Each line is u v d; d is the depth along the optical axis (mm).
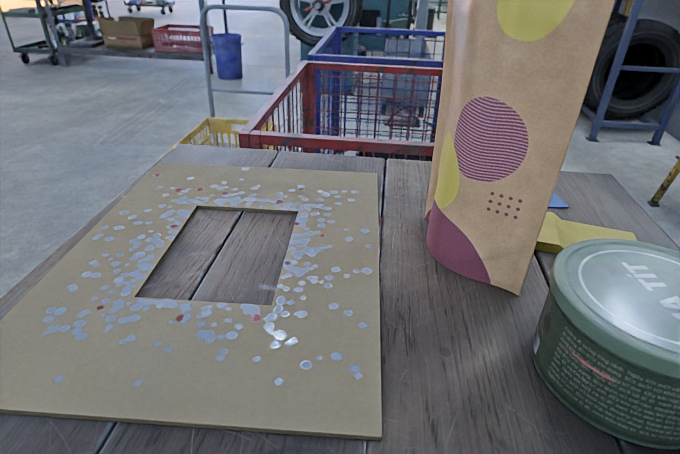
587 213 502
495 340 334
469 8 328
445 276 398
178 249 421
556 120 306
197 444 258
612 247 315
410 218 482
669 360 228
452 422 275
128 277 378
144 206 480
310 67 1489
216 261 407
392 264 411
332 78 2289
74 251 408
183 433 264
